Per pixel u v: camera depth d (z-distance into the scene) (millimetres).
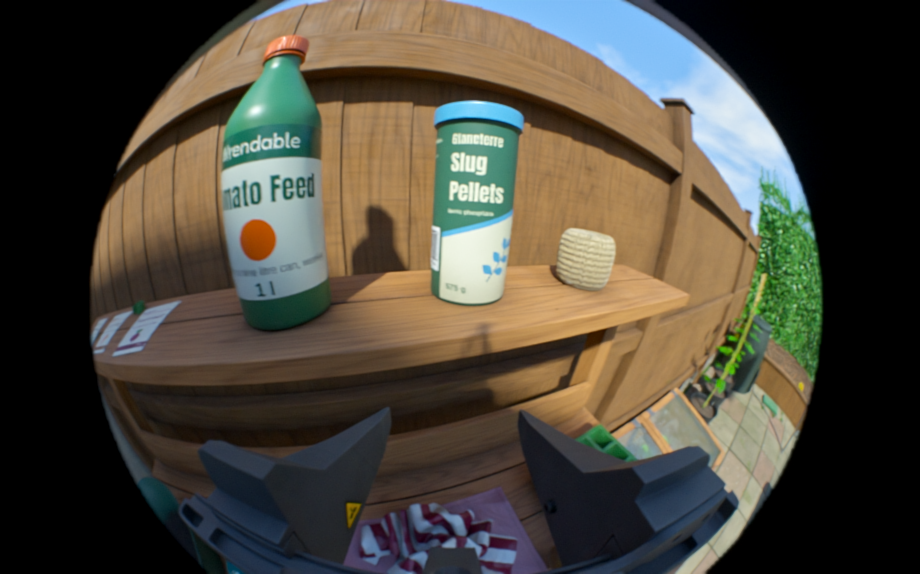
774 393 1148
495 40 263
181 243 236
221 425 343
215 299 213
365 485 80
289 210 144
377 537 289
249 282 147
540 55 293
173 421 287
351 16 177
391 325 194
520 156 373
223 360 130
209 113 169
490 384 528
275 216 138
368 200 332
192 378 120
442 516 303
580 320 228
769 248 1554
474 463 457
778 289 1467
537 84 288
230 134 100
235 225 129
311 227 166
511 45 272
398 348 171
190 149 181
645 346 745
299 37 92
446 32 239
